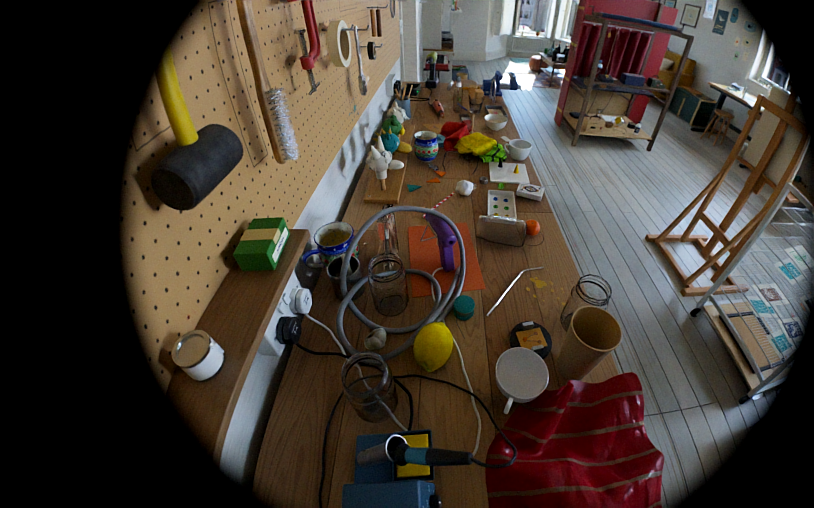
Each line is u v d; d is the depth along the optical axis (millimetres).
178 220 315
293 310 565
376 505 347
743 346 1368
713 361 1547
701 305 1696
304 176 661
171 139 296
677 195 2894
